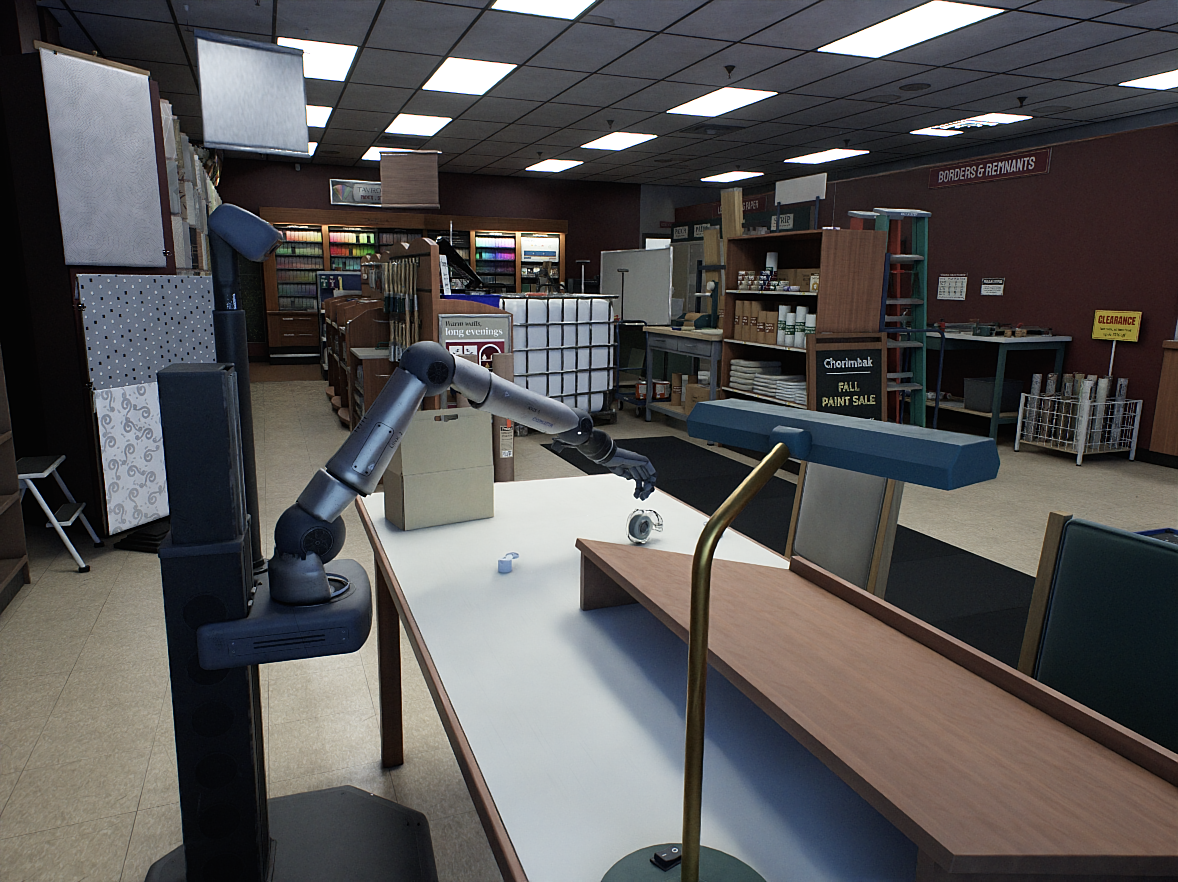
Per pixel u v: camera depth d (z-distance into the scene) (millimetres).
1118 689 1428
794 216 10024
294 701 2627
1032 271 7123
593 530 1899
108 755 2337
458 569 1635
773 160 11533
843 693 976
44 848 1969
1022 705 1109
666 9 5175
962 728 959
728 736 1050
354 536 4286
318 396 9237
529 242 13713
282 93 5691
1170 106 8040
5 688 2710
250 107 5585
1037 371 7131
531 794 928
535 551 1748
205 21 5605
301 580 1363
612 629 1364
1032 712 1089
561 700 1133
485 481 1966
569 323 7165
